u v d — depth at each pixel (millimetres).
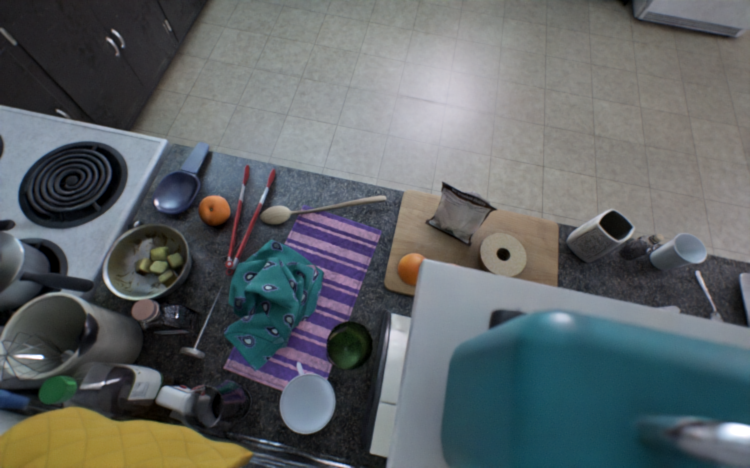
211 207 800
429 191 1960
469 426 180
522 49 2426
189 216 842
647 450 120
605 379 128
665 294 823
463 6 2568
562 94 2284
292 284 748
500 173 2028
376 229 846
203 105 2115
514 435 134
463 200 701
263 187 881
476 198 685
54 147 899
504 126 2161
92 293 782
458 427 197
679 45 2516
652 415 119
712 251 1900
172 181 865
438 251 817
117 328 649
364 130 2100
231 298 768
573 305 299
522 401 135
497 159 2065
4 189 848
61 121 927
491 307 295
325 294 780
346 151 2036
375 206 875
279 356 727
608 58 2431
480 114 2188
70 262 787
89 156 879
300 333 746
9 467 253
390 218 865
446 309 292
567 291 303
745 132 2233
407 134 2103
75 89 1557
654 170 2087
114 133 923
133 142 915
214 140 2023
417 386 269
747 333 296
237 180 885
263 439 673
